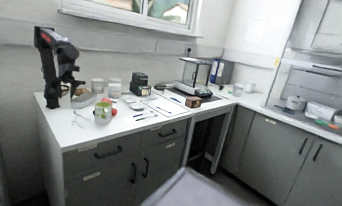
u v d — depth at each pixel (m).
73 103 1.081
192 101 1.359
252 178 1.796
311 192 1.446
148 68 1.834
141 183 1.231
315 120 1.502
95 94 1.241
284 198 1.600
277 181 1.626
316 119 1.559
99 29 1.392
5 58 1.090
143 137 1.092
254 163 1.762
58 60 0.801
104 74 1.543
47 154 1.126
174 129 1.255
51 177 1.119
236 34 2.424
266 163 1.678
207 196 0.421
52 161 1.009
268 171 1.673
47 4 1.135
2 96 1.141
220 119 1.952
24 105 1.235
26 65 1.168
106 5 1.417
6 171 1.298
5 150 1.251
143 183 1.246
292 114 1.583
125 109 1.188
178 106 1.375
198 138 2.215
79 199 0.928
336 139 1.273
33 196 1.480
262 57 2.179
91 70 1.458
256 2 2.195
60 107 1.075
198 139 2.217
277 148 1.592
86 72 1.437
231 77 2.552
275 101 1.938
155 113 1.200
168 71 2.036
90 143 0.825
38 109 1.181
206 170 2.110
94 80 1.360
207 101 1.618
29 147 1.346
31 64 1.184
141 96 1.479
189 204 0.393
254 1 2.210
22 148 1.317
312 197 1.445
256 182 1.771
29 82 1.210
